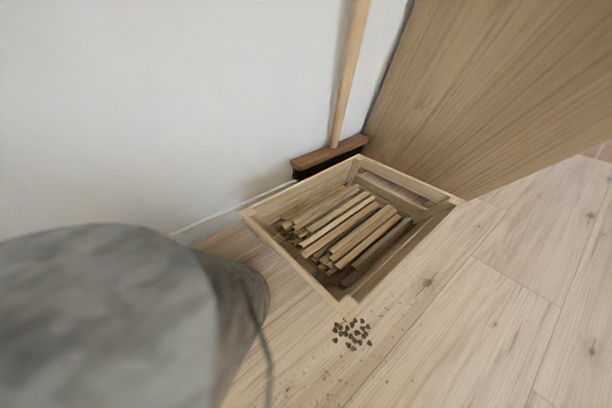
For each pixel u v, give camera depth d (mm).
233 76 189
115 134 171
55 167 166
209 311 97
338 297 195
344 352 279
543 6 170
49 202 186
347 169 390
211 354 85
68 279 98
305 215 335
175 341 85
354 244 301
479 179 323
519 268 371
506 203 497
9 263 107
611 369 266
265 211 305
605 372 264
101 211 228
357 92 325
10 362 71
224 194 345
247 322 161
